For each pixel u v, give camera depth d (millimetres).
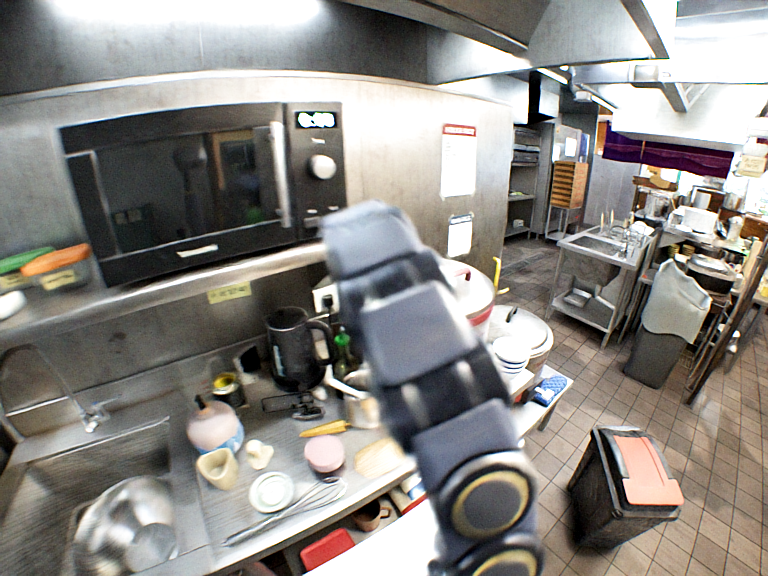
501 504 115
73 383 616
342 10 1251
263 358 953
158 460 723
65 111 439
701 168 2846
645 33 563
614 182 4944
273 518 466
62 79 733
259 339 922
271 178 468
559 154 4323
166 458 738
